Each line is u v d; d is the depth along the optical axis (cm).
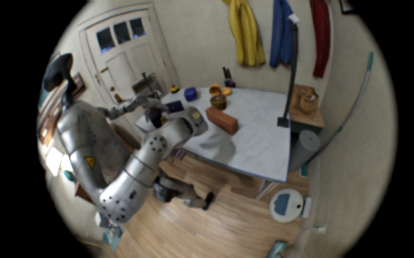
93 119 13.3
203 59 115.8
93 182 6.6
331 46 34.8
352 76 22.3
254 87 115.4
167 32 97.3
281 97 60.0
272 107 54.5
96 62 42.1
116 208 7.1
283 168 30.7
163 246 48.1
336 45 28.1
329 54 42.0
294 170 82.4
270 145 38.6
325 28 23.9
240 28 63.8
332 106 56.0
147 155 13.4
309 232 29.0
